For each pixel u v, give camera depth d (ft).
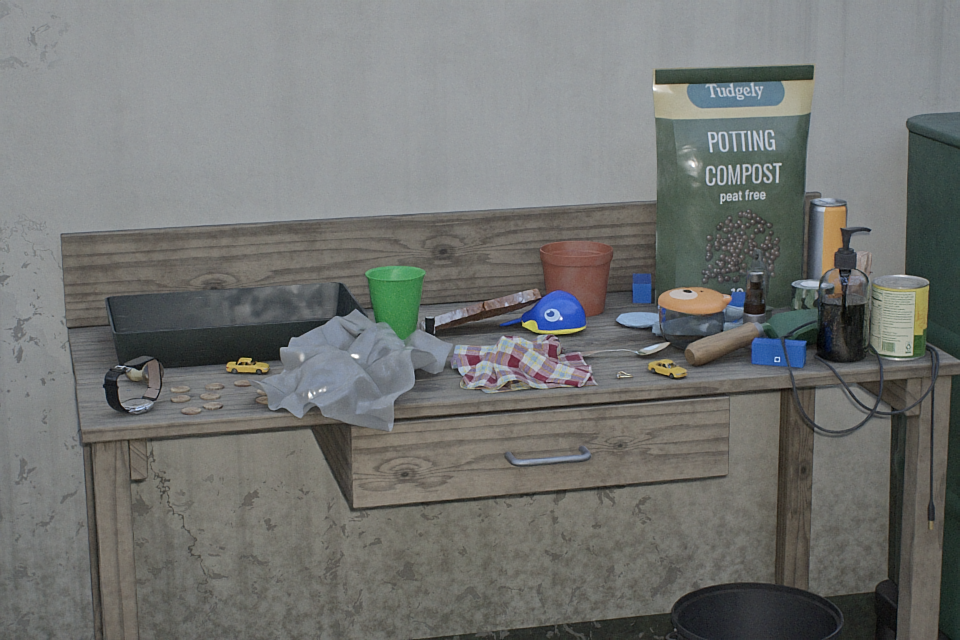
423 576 10.393
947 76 10.392
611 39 9.922
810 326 8.997
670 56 10.015
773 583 10.885
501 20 9.769
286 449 10.050
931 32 10.311
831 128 10.312
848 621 11.038
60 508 9.852
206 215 9.665
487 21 9.754
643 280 10.003
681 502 10.636
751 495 10.722
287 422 8.204
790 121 9.664
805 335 9.011
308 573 10.240
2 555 9.842
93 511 9.694
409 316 9.081
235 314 9.560
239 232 9.640
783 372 8.710
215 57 9.490
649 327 9.487
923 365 8.824
